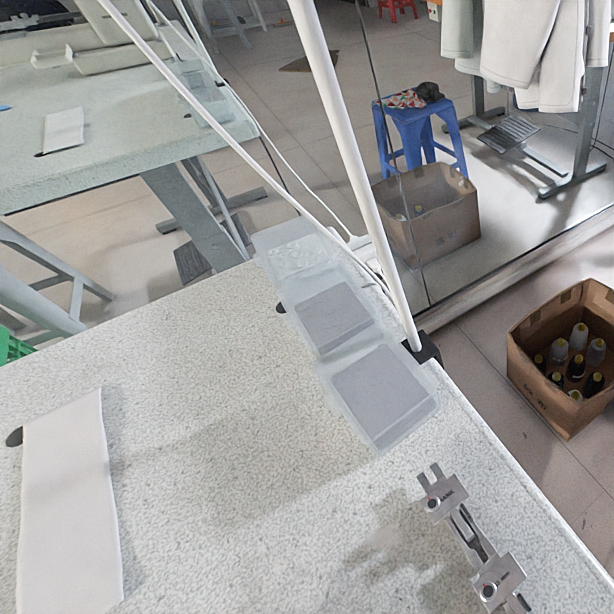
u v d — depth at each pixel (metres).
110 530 0.308
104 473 0.335
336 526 0.320
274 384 0.406
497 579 0.288
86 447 0.350
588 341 1.359
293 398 0.397
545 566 0.306
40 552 0.293
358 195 0.269
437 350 0.435
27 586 0.277
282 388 0.404
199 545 0.306
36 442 0.351
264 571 0.296
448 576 0.299
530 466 1.075
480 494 0.342
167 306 0.473
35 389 0.391
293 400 0.395
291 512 0.325
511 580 0.287
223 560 0.300
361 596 0.288
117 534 0.306
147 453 0.353
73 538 0.302
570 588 0.296
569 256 1.657
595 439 1.131
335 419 0.383
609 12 0.773
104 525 0.310
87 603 0.274
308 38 0.192
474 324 1.402
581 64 0.792
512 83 0.782
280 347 0.438
